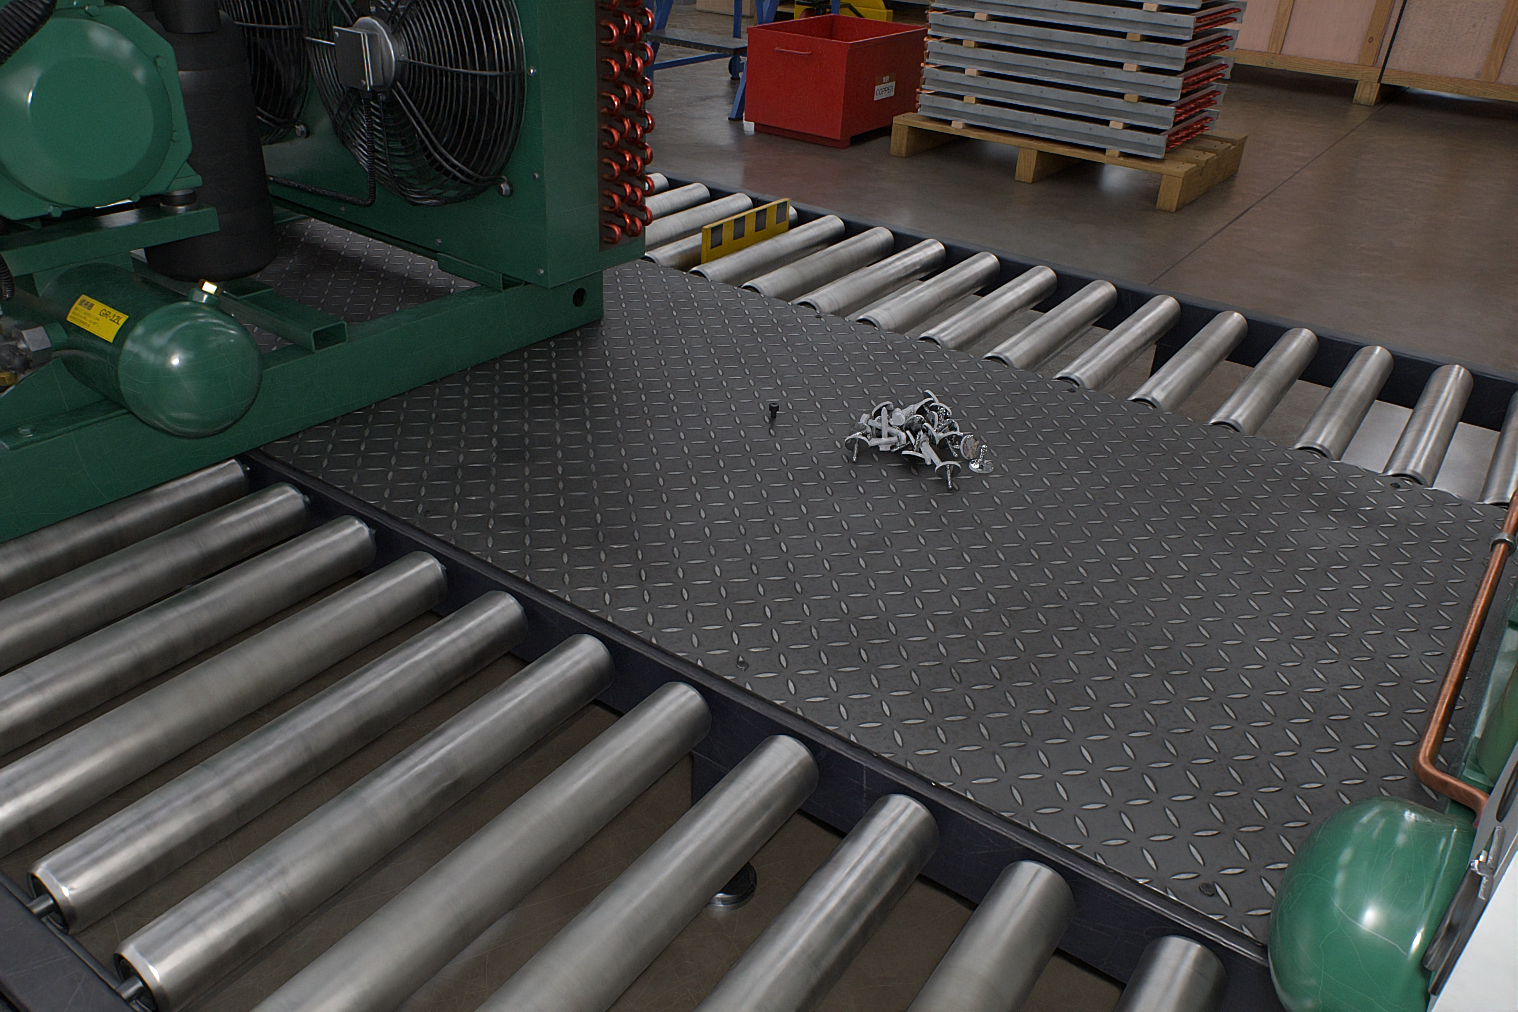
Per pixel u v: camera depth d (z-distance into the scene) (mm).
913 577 1187
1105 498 1352
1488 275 3076
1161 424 1536
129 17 1113
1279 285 2916
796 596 1147
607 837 1216
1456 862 551
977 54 3636
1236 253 3136
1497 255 3242
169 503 1270
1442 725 782
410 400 1488
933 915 1148
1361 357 1785
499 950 1087
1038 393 1604
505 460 1361
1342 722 1019
